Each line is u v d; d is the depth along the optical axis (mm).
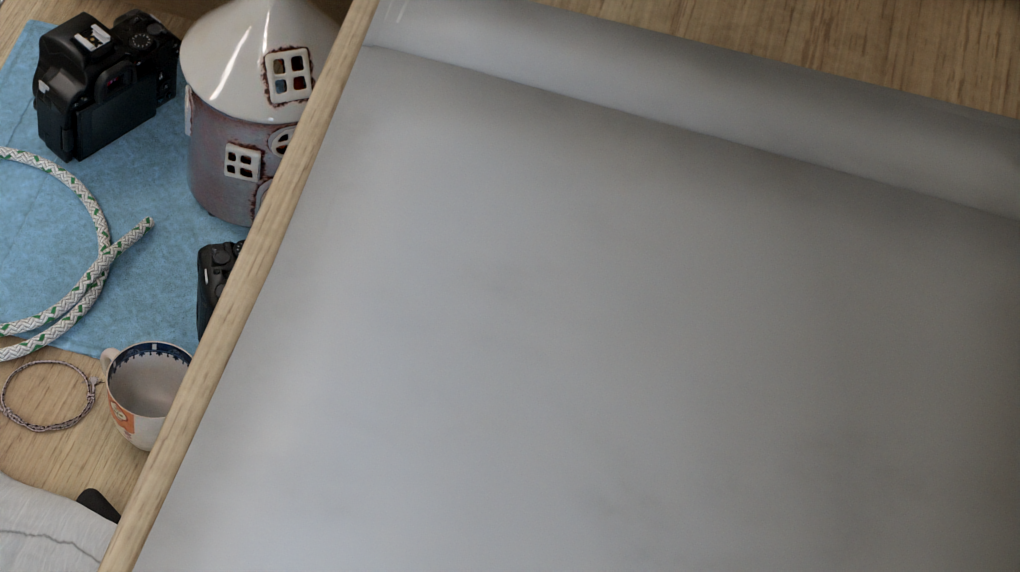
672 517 497
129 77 1310
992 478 508
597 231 560
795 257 555
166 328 1257
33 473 1187
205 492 500
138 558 488
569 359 530
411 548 490
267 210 569
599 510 498
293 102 1196
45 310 1253
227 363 528
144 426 1150
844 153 582
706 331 537
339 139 582
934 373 529
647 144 582
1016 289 549
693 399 522
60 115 1306
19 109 1382
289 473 504
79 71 1291
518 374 526
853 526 497
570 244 556
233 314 543
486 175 573
